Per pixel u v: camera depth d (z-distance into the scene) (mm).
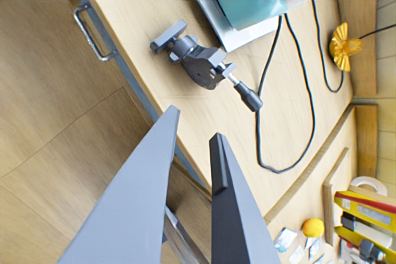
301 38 329
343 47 361
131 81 343
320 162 434
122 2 177
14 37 679
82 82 873
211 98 253
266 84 296
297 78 335
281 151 341
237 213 51
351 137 539
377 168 578
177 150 393
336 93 432
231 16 203
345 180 532
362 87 463
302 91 348
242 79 272
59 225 902
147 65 207
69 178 911
